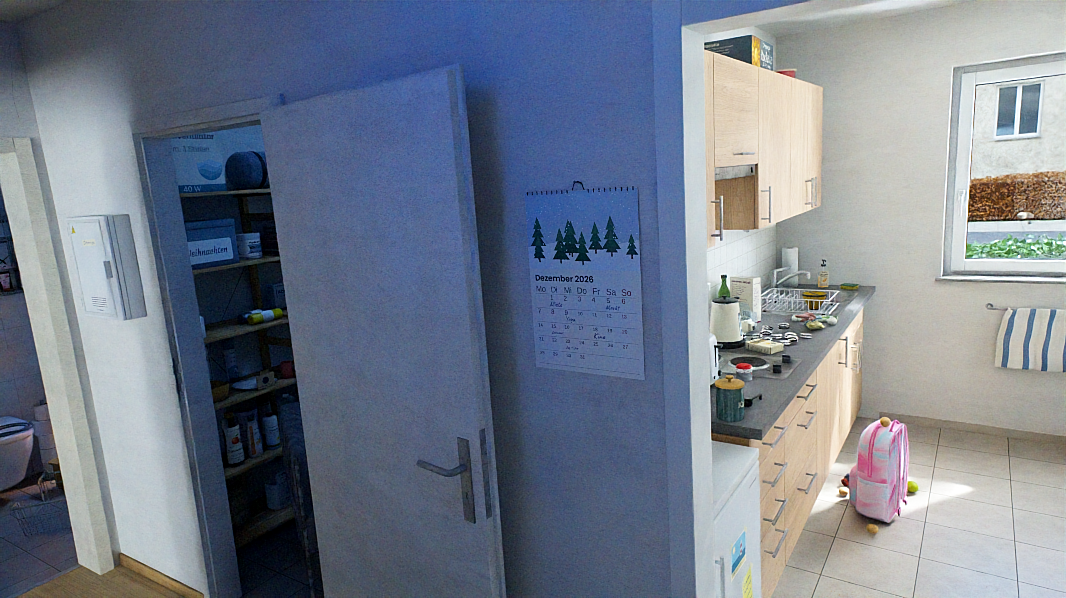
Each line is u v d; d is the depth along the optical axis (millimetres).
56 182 2990
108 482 3279
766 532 2419
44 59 2830
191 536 2915
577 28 1467
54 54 2776
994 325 4017
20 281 4531
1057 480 3545
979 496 3425
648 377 1529
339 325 1947
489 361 1789
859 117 4199
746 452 2113
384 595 2049
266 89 2089
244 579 3123
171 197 2656
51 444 4414
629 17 1397
